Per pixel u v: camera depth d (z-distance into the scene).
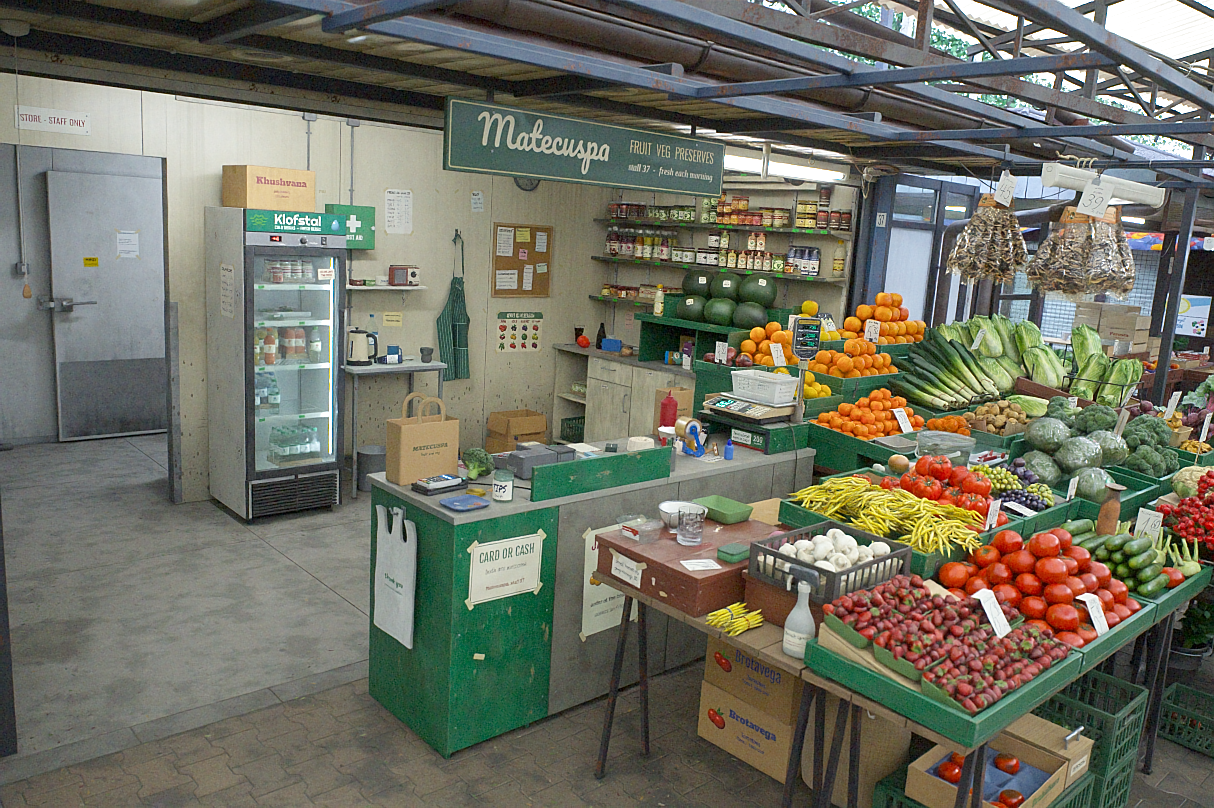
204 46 2.800
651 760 3.246
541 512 3.238
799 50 2.018
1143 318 8.383
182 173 5.361
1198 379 8.337
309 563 4.864
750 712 3.234
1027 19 3.654
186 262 5.465
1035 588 2.663
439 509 3.059
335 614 4.266
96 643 3.832
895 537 3.091
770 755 3.183
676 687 3.783
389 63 2.829
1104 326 10.273
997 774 2.735
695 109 3.549
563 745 3.306
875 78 2.128
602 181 3.445
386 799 2.932
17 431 6.766
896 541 2.942
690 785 3.113
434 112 3.631
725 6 2.693
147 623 4.047
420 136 6.338
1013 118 2.834
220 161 5.491
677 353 6.597
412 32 1.942
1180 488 3.648
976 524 3.090
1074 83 5.168
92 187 6.737
